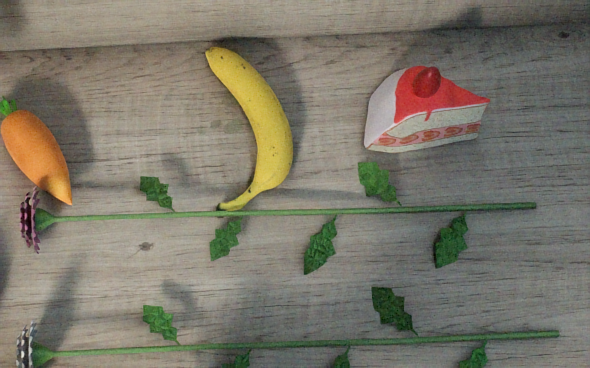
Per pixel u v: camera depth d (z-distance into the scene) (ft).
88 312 3.775
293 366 3.716
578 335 3.784
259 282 3.833
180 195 3.959
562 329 3.792
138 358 3.714
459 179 4.012
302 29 4.192
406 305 3.813
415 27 4.231
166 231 3.902
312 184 3.989
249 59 4.193
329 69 4.184
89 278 3.824
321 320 3.783
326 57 4.205
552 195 3.995
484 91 4.162
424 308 3.810
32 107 4.088
